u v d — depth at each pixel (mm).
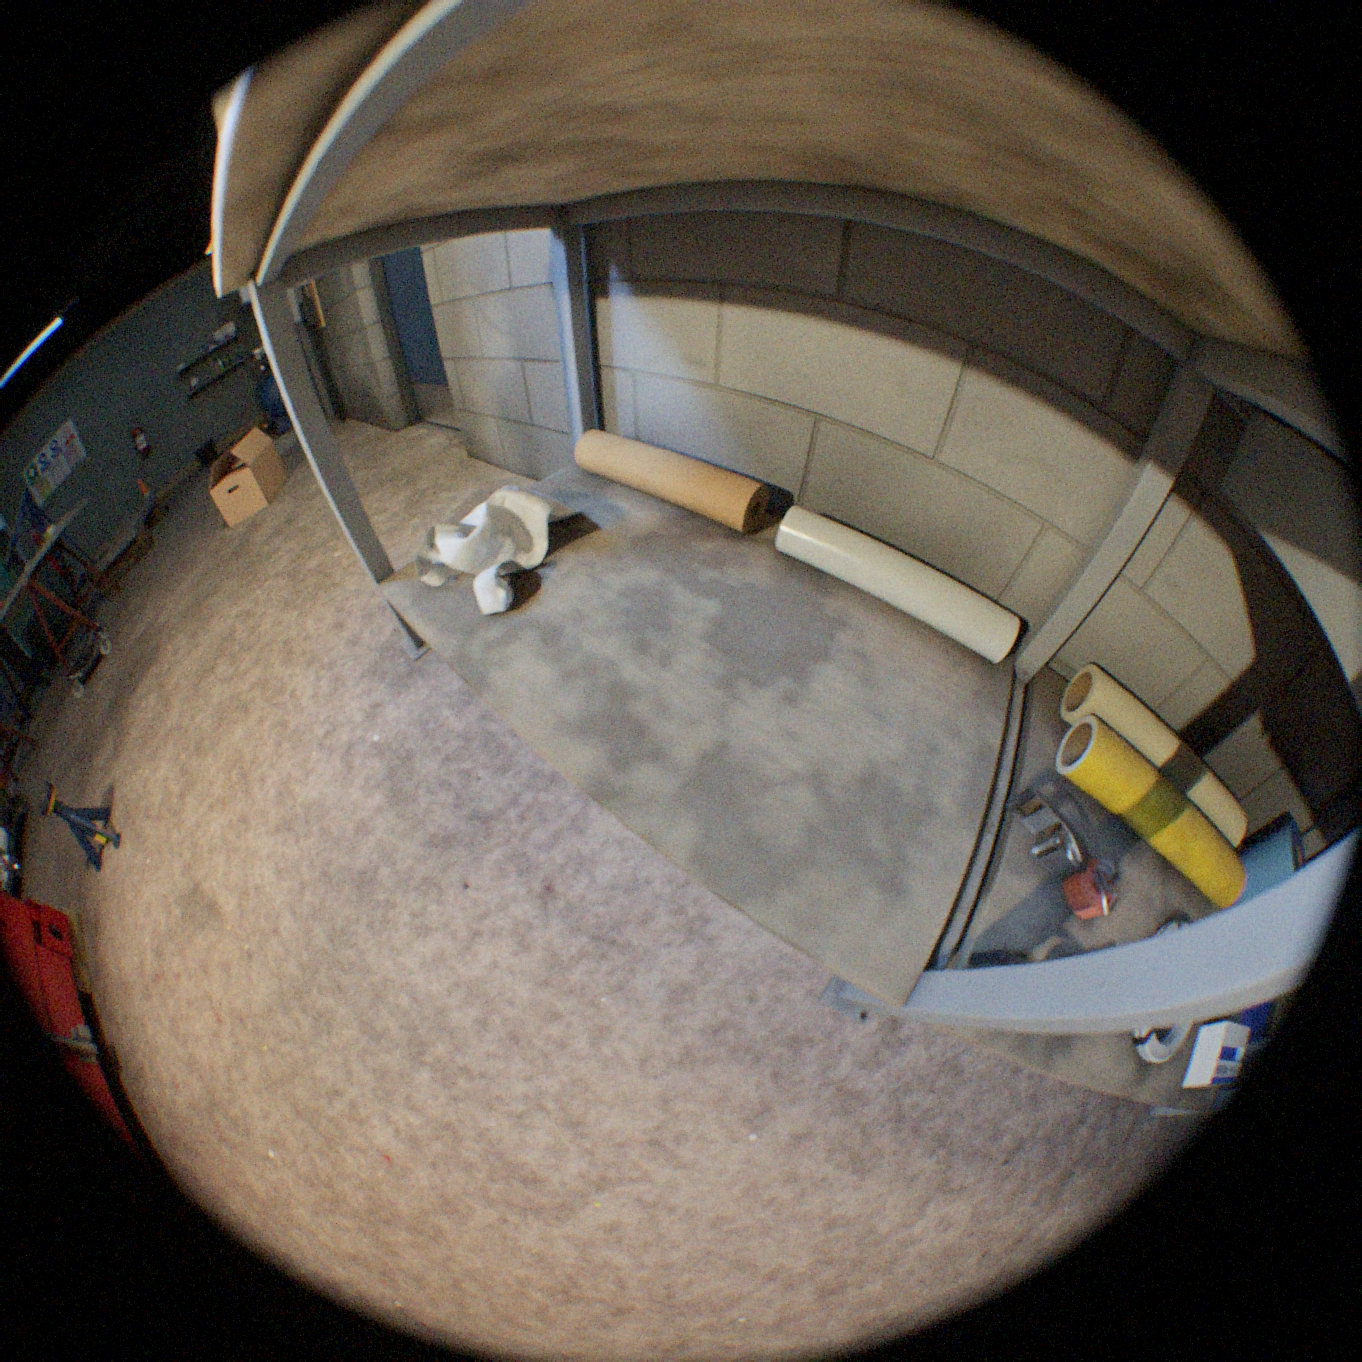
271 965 434
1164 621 372
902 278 391
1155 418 240
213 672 864
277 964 439
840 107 97
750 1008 480
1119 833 376
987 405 443
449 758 738
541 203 463
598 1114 372
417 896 573
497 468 1471
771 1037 448
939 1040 398
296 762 710
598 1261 165
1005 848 405
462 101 81
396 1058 388
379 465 1635
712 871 424
